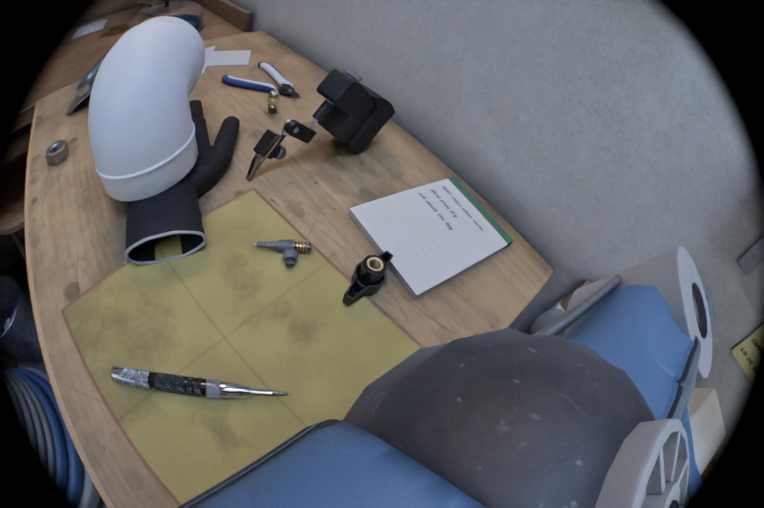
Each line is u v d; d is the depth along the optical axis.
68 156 0.272
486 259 0.349
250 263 0.272
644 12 0.169
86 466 0.141
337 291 0.280
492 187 0.403
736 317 0.209
